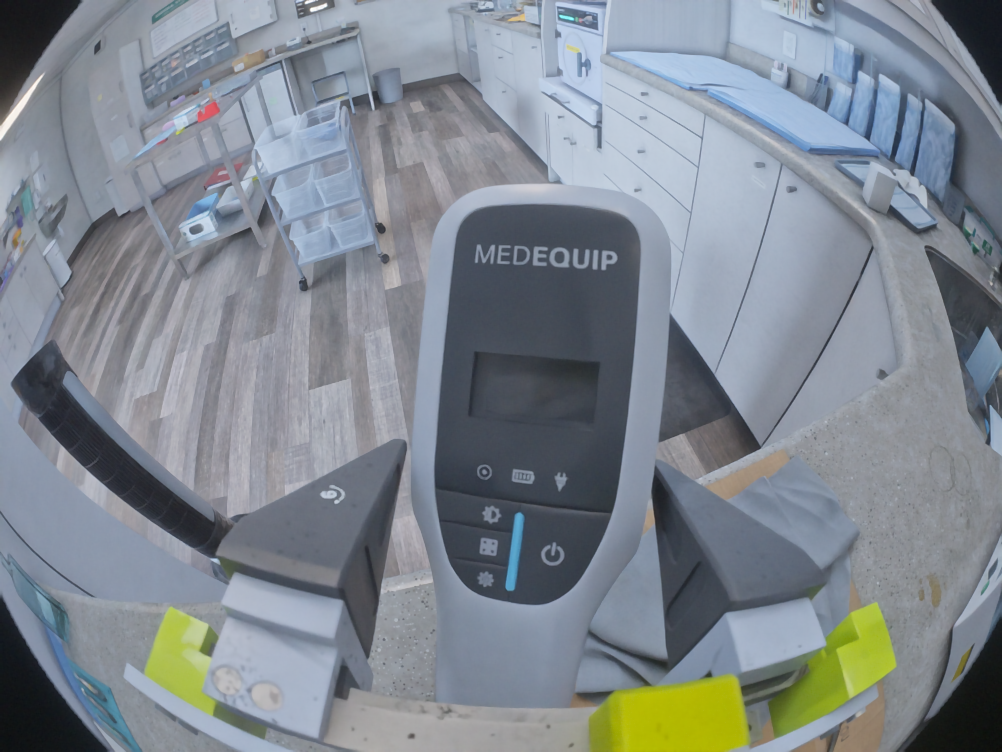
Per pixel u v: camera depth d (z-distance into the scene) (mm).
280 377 1678
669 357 1563
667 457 1327
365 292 1962
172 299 2171
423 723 54
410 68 4034
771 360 1071
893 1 261
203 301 2099
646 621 256
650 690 51
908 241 546
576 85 1720
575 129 1797
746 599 67
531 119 2411
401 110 3746
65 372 536
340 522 81
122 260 2738
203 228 2237
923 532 254
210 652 62
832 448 337
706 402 1424
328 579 66
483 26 2645
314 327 1847
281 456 1437
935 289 462
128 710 167
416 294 1917
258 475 1389
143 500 758
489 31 2558
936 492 274
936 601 195
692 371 1513
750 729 64
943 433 313
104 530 556
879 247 552
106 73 2030
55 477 443
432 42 3869
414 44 3832
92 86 2000
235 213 2323
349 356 1716
